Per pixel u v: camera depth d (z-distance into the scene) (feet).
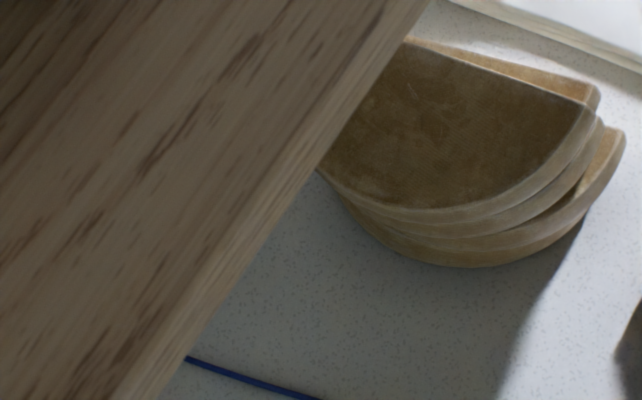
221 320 2.673
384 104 2.307
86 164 1.248
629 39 2.783
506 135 2.252
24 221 1.233
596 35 2.793
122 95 1.269
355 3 1.283
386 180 2.288
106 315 1.197
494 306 2.641
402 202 2.277
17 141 1.261
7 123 1.268
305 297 2.676
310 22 1.280
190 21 1.290
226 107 1.256
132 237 1.220
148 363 1.189
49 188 1.242
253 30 1.281
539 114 2.245
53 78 1.280
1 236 1.230
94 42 1.290
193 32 1.285
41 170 1.249
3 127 1.267
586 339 2.606
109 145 1.252
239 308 2.678
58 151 1.254
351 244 2.706
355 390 2.606
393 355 2.624
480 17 2.853
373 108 2.311
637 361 2.584
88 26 1.296
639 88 2.773
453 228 2.446
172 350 1.219
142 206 1.230
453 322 2.637
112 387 1.175
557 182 2.422
